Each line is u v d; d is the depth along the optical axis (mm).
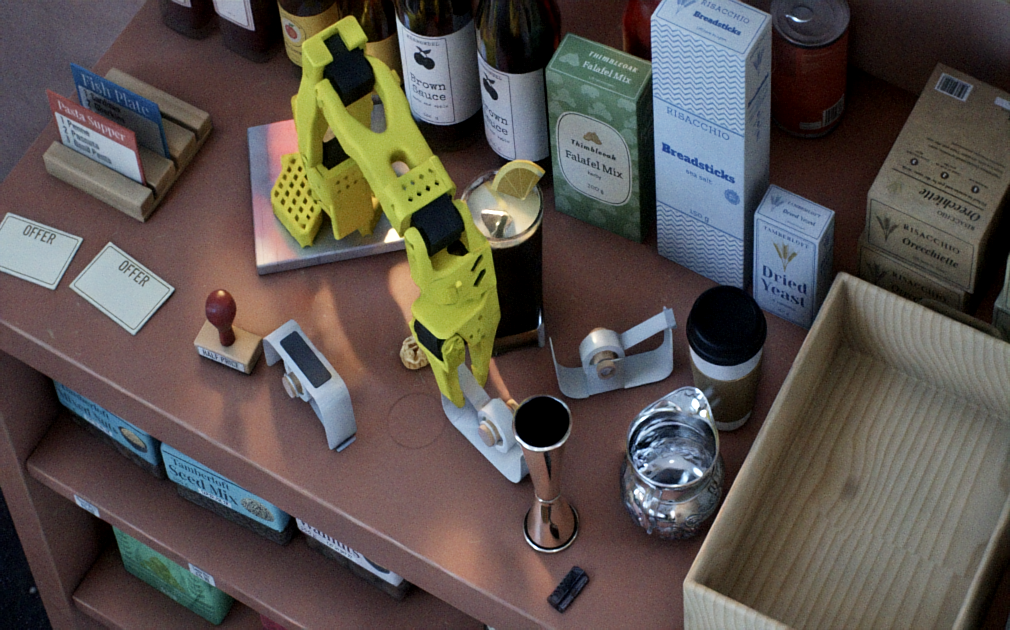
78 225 2110
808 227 1906
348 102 1853
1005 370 1864
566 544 1876
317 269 2059
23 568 3070
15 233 2107
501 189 1915
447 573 1876
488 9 1966
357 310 2030
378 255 2062
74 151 2132
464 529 1896
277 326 2027
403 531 1899
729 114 1862
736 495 1792
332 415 1926
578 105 1962
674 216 1990
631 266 2034
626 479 1857
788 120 2093
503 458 1929
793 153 2092
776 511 1873
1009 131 1934
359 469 1937
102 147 2103
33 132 3132
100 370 2015
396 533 1899
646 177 2004
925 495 1869
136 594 2414
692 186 1949
